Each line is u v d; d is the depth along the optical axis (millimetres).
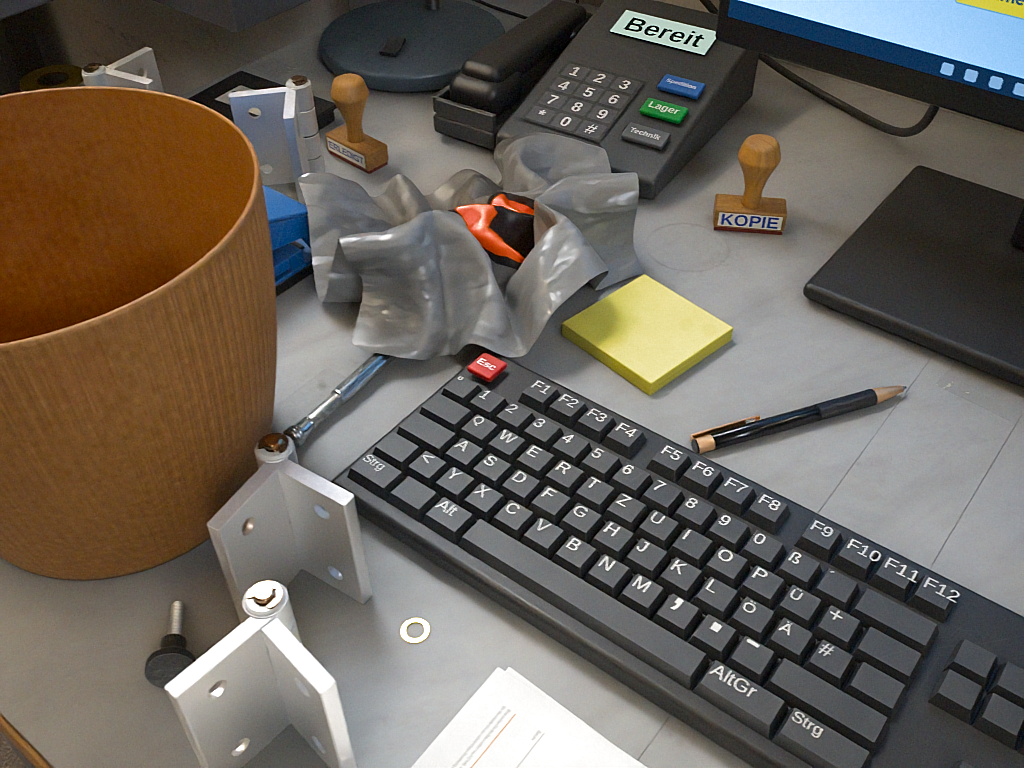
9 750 1229
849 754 414
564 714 453
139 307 394
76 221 567
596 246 675
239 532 452
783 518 510
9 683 468
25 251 563
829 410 581
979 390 604
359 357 632
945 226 701
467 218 656
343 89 753
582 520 504
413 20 934
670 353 616
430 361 628
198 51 1511
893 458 565
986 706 430
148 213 567
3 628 490
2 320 569
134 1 1546
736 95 821
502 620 490
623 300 654
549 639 482
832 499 544
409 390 609
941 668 450
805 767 417
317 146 768
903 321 627
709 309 663
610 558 487
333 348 638
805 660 453
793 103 864
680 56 810
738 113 853
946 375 614
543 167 730
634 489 519
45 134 535
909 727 430
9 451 411
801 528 508
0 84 1809
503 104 795
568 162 734
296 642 396
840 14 640
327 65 907
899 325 627
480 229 641
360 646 481
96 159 548
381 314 619
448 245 622
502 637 483
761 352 631
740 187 769
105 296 594
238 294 443
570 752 440
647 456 545
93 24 1661
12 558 497
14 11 782
